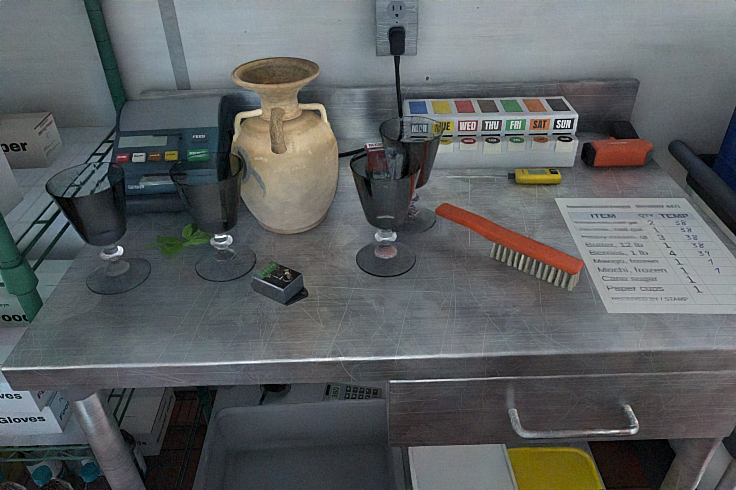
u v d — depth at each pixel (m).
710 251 0.772
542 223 0.839
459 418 0.694
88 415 0.718
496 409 0.686
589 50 1.038
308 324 0.671
